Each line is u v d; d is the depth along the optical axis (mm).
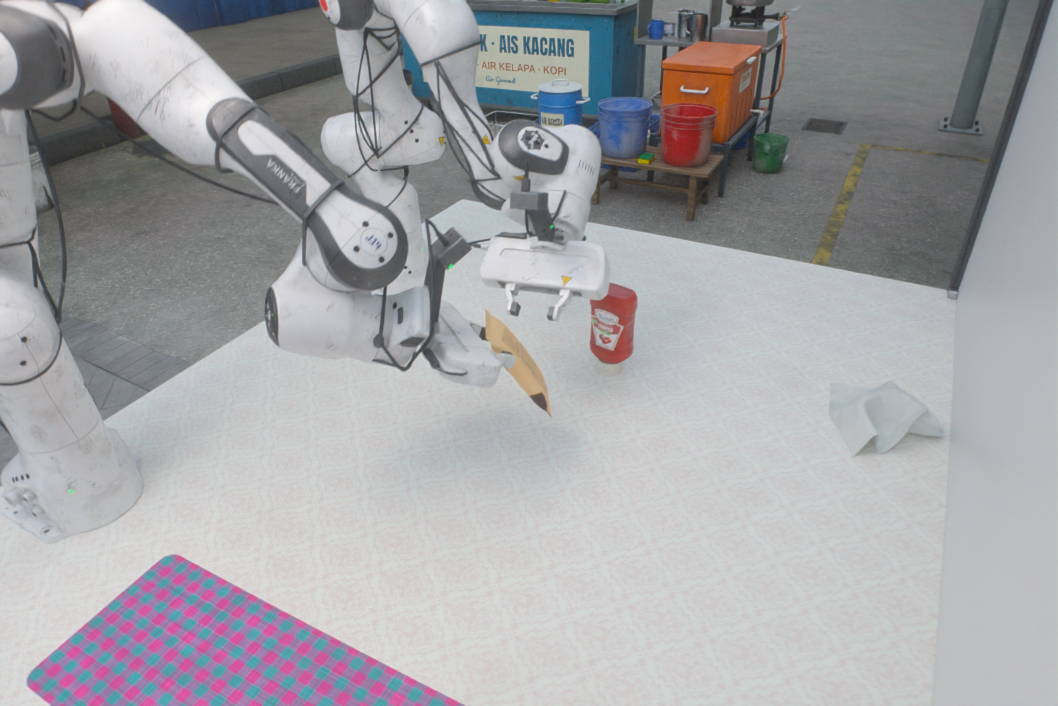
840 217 3731
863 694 740
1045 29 1159
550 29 4768
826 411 1153
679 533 943
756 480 1023
